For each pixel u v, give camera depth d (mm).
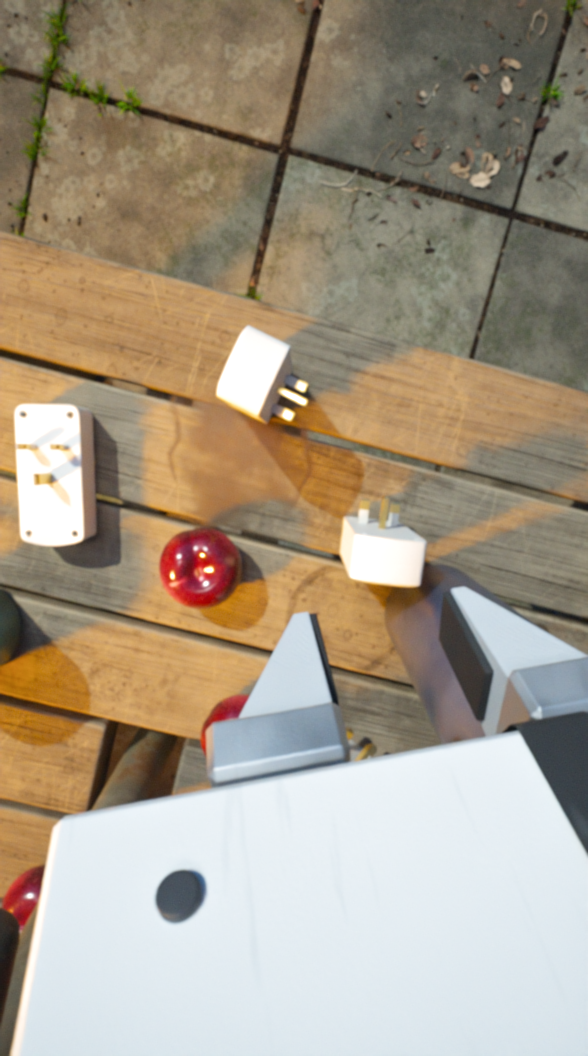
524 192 1116
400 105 1093
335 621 468
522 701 108
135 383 445
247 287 1134
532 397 447
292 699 115
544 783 87
